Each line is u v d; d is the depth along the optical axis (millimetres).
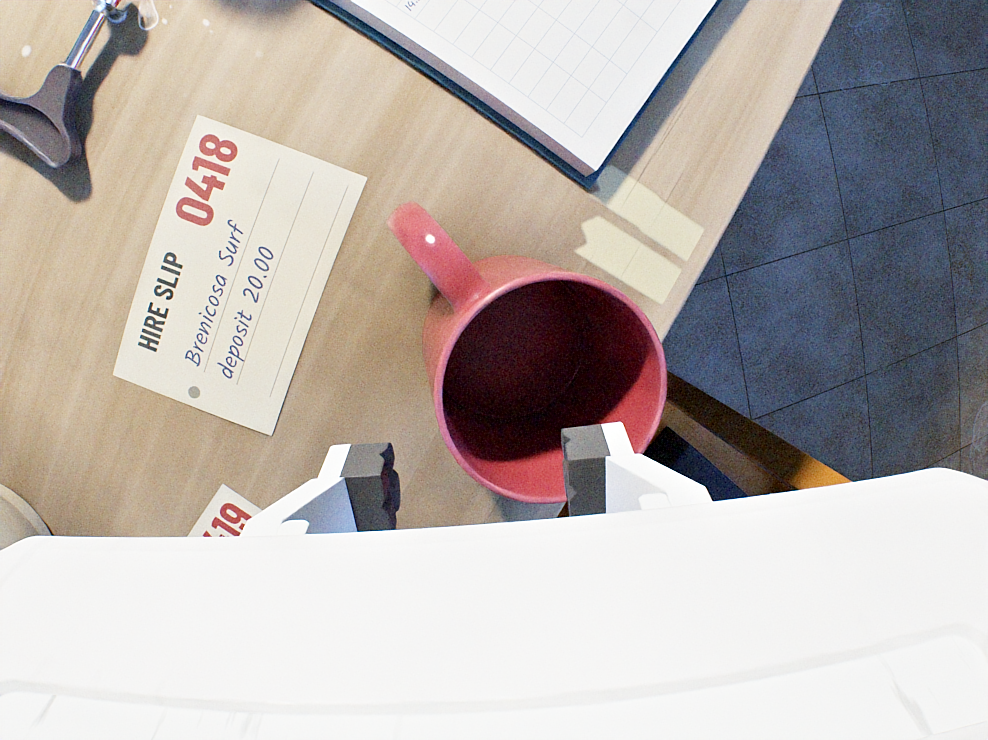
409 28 262
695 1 277
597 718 73
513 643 83
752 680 75
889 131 1291
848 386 1414
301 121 276
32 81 249
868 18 1223
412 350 308
